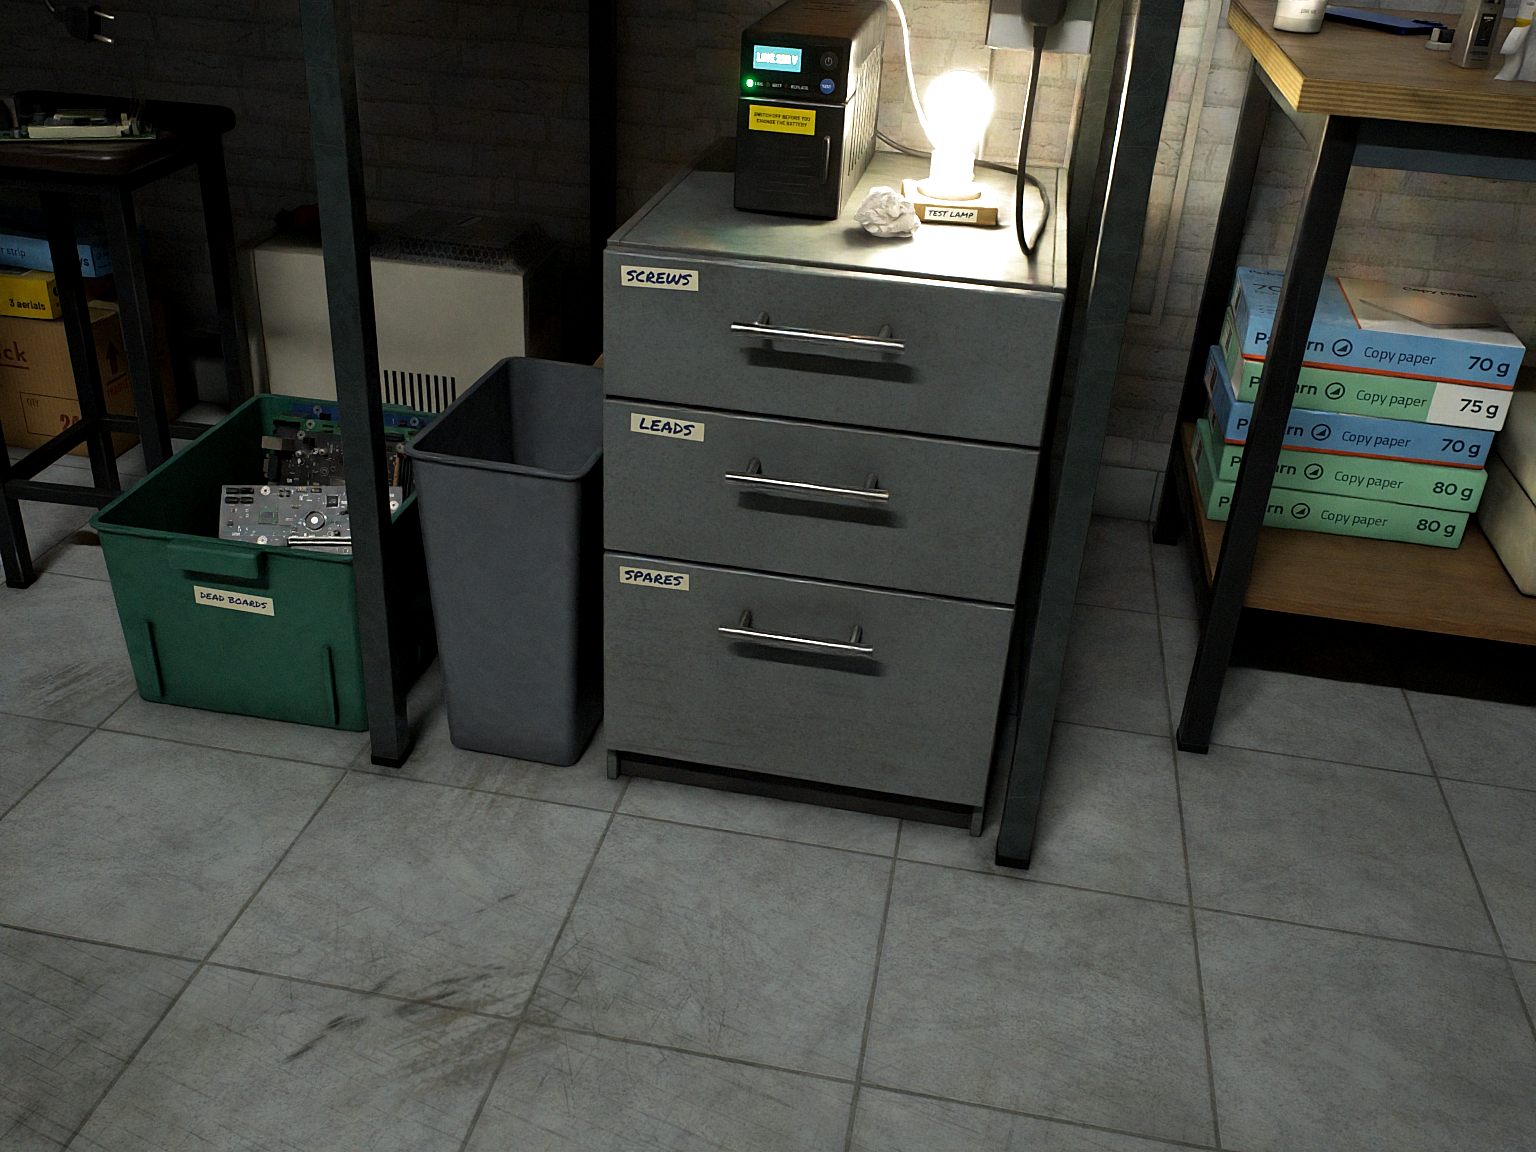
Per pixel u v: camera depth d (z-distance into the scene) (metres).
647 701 1.479
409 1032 1.233
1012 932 1.383
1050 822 1.537
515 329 1.909
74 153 1.538
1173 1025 1.288
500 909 1.373
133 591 1.561
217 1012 1.241
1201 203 1.978
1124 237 1.152
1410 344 1.618
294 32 2.102
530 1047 1.225
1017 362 1.238
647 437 1.338
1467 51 1.381
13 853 1.406
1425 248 1.951
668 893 1.405
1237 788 1.609
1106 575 2.042
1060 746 1.663
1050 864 1.475
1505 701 1.802
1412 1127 1.201
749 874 1.437
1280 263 1.996
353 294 1.303
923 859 1.471
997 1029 1.272
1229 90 1.904
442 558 1.464
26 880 1.373
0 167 1.581
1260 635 1.915
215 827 1.456
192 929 1.327
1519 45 1.312
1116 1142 1.171
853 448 1.304
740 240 1.295
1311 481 1.716
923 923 1.387
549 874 1.421
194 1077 1.179
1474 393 1.630
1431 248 1.950
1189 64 1.898
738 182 1.361
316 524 1.747
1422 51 1.475
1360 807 1.590
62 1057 1.189
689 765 1.546
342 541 1.736
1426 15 1.770
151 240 2.304
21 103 1.726
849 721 1.444
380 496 1.411
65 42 2.174
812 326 1.257
